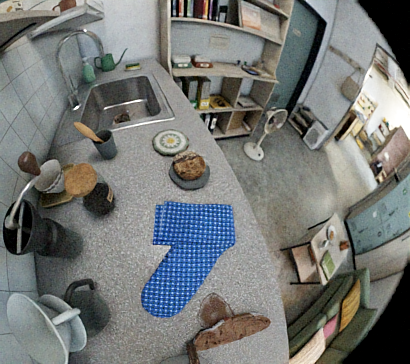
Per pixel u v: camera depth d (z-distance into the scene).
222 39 0.901
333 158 1.613
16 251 0.124
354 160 1.631
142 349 0.154
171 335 0.178
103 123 0.769
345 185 1.295
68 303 0.133
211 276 0.250
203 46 0.958
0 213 0.177
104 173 0.386
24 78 0.262
